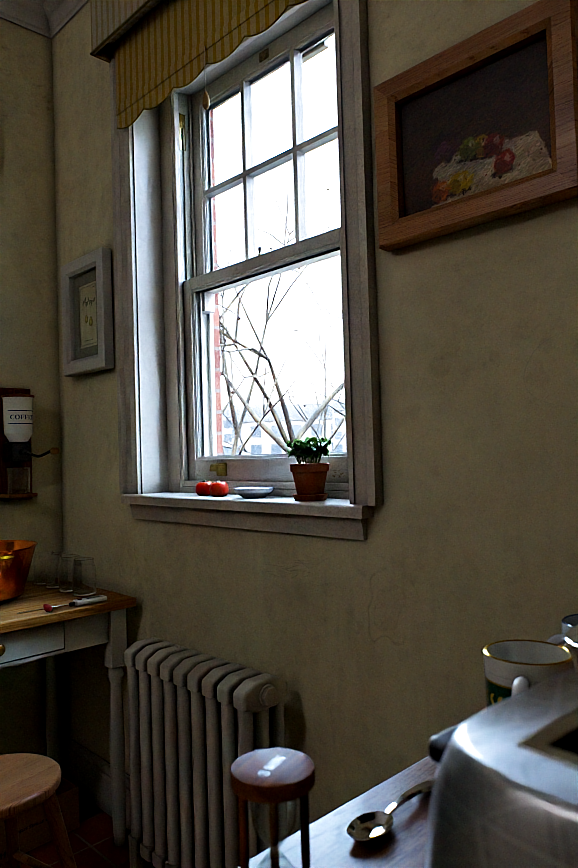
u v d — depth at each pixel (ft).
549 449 3.905
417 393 4.563
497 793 0.688
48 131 8.443
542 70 3.864
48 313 8.354
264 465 6.288
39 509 8.182
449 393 4.384
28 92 8.283
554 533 3.887
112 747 6.867
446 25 4.385
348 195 4.928
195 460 7.064
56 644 6.490
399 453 4.674
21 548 7.390
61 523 8.368
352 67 4.888
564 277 3.837
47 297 8.353
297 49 6.293
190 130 7.349
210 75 7.002
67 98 8.226
